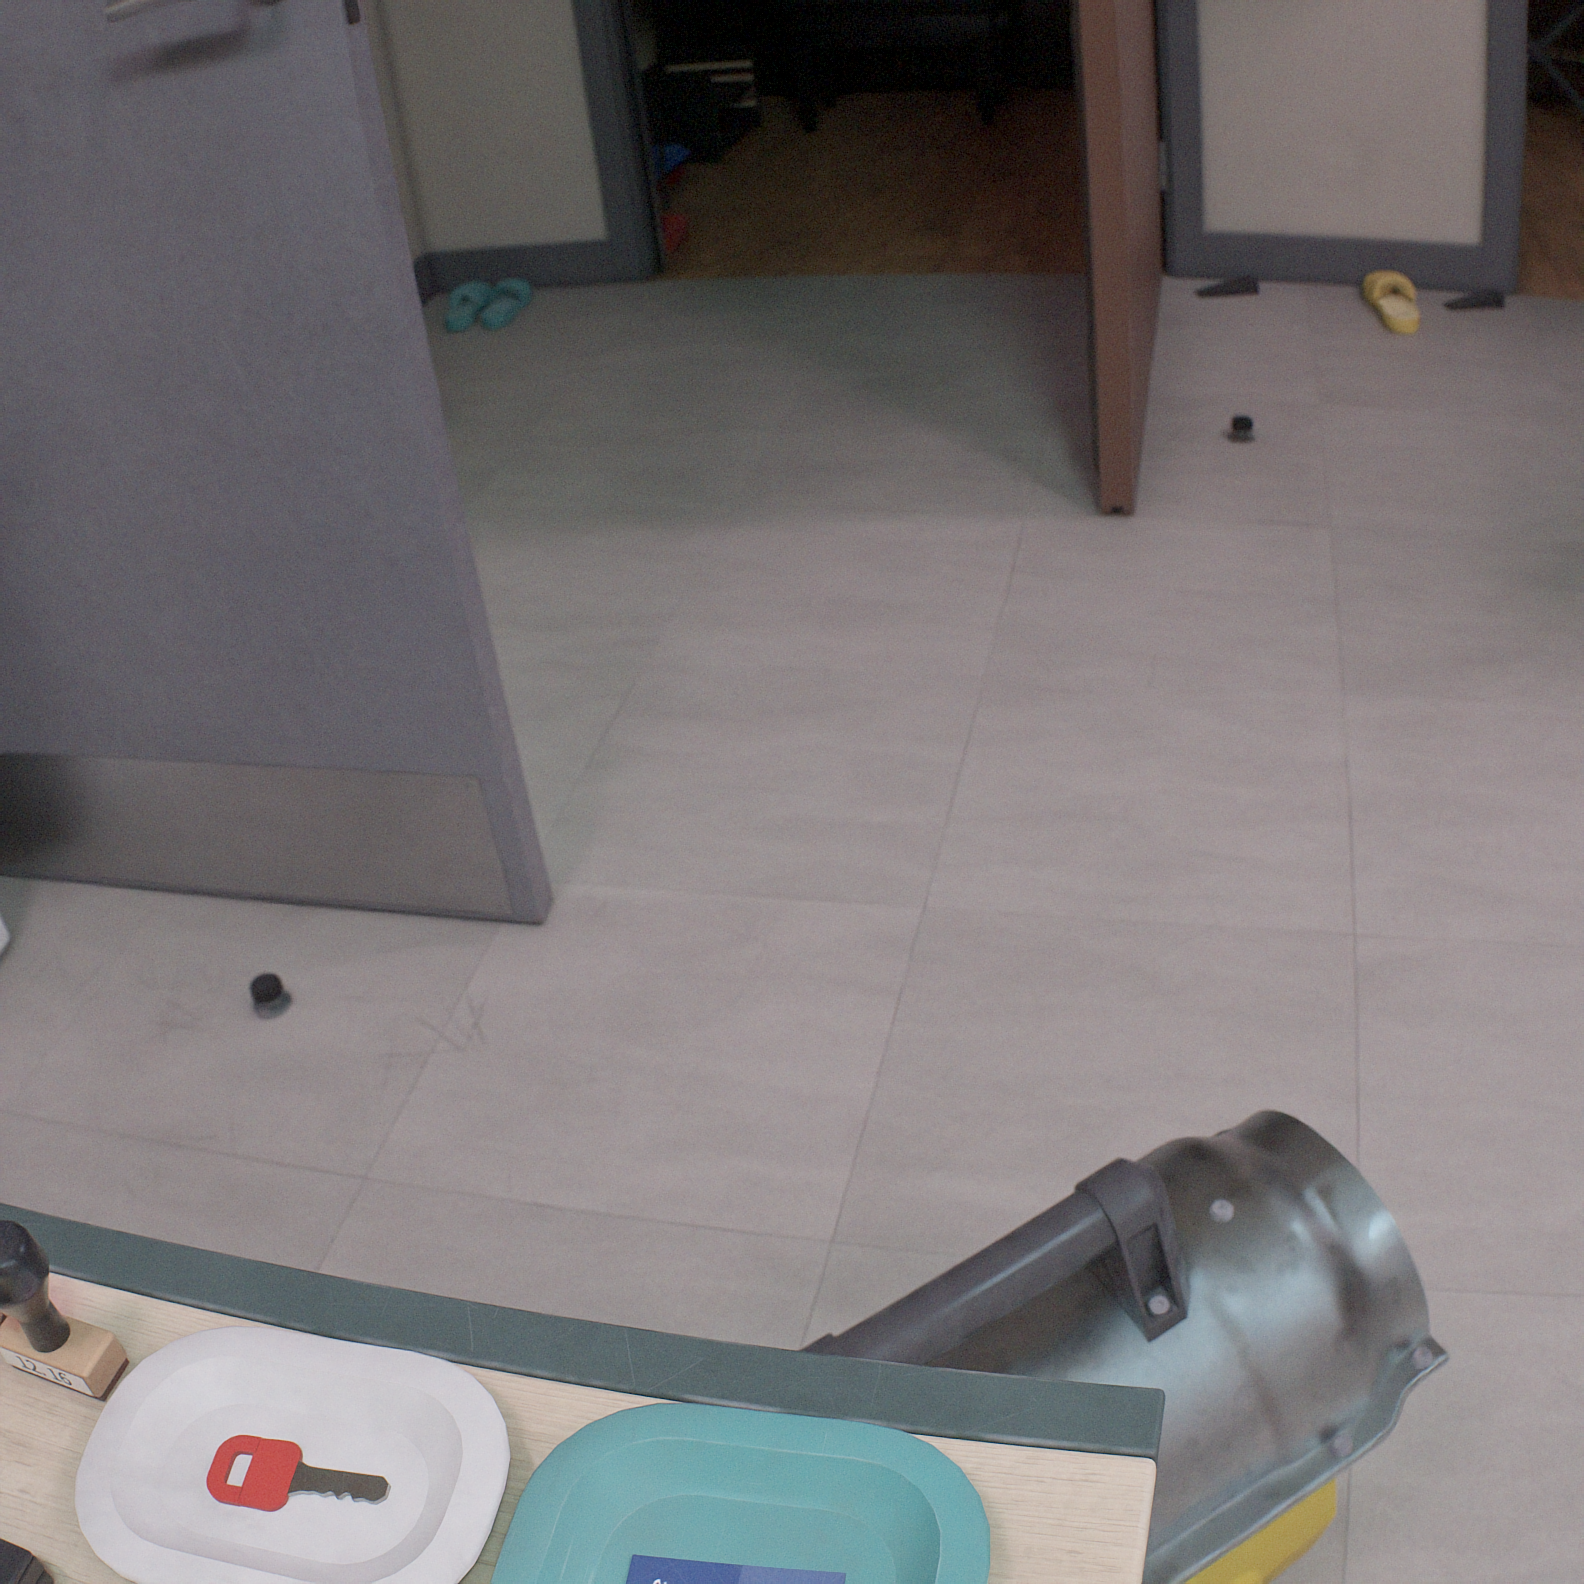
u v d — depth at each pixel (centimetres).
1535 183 371.4
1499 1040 151.9
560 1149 155.5
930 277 336.4
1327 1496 102.8
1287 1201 94.7
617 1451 41.4
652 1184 150.9
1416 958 162.5
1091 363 232.8
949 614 225.4
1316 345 291.0
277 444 151.6
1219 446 259.6
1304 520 237.4
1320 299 310.1
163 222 139.5
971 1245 141.3
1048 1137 150.2
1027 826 186.9
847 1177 149.1
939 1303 84.6
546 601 240.7
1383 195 303.4
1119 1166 88.0
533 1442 43.3
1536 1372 121.9
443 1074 165.1
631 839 192.9
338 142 131.5
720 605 233.9
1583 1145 139.9
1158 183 308.0
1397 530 232.8
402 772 172.7
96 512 161.5
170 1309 48.0
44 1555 40.8
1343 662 206.5
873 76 473.0
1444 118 290.3
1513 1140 141.8
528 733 213.1
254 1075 167.4
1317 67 291.3
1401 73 287.3
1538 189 367.1
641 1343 45.8
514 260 356.0
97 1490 41.3
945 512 249.5
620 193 341.1
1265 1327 90.7
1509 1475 114.9
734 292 340.8
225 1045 171.5
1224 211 314.4
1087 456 260.5
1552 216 349.3
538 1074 163.8
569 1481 40.7
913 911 177.5
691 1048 164.6
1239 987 162.6
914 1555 38.7
